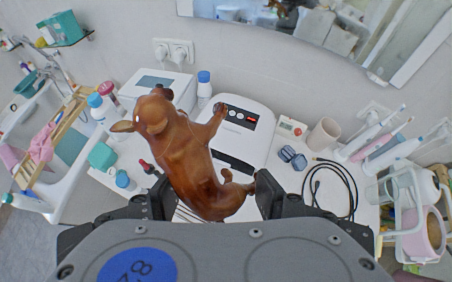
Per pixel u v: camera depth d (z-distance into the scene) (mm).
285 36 304
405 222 267
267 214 93
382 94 307
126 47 449
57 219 400
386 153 331
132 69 544
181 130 92
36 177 438
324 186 387
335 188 385
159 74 400
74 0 280
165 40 390
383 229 468
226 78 471
